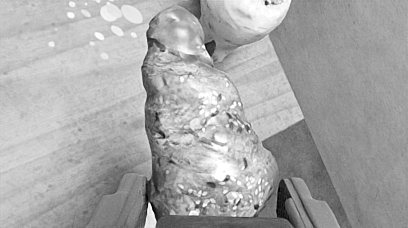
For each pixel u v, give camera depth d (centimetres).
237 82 44.6
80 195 34.6
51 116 34.7
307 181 156.0
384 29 113.4
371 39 118.5
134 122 38.1
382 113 125.8
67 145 34.9
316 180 158.2
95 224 12.7
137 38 39.9
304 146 158.6
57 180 34.0
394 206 137.0
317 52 140.2
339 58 132.4
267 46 47.7
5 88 33.4
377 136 131.3
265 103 45.9
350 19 122.3
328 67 138.4
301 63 149.8
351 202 156.3
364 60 123.8
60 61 35.9
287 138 155.3
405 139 122.0
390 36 112.6
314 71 145.3
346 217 162.0
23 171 32.9
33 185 33.0
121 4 39.8
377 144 132.7
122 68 38.6
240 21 31.0
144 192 16.5
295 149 156.2
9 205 31.9
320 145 159.1
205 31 39.4
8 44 34.1
